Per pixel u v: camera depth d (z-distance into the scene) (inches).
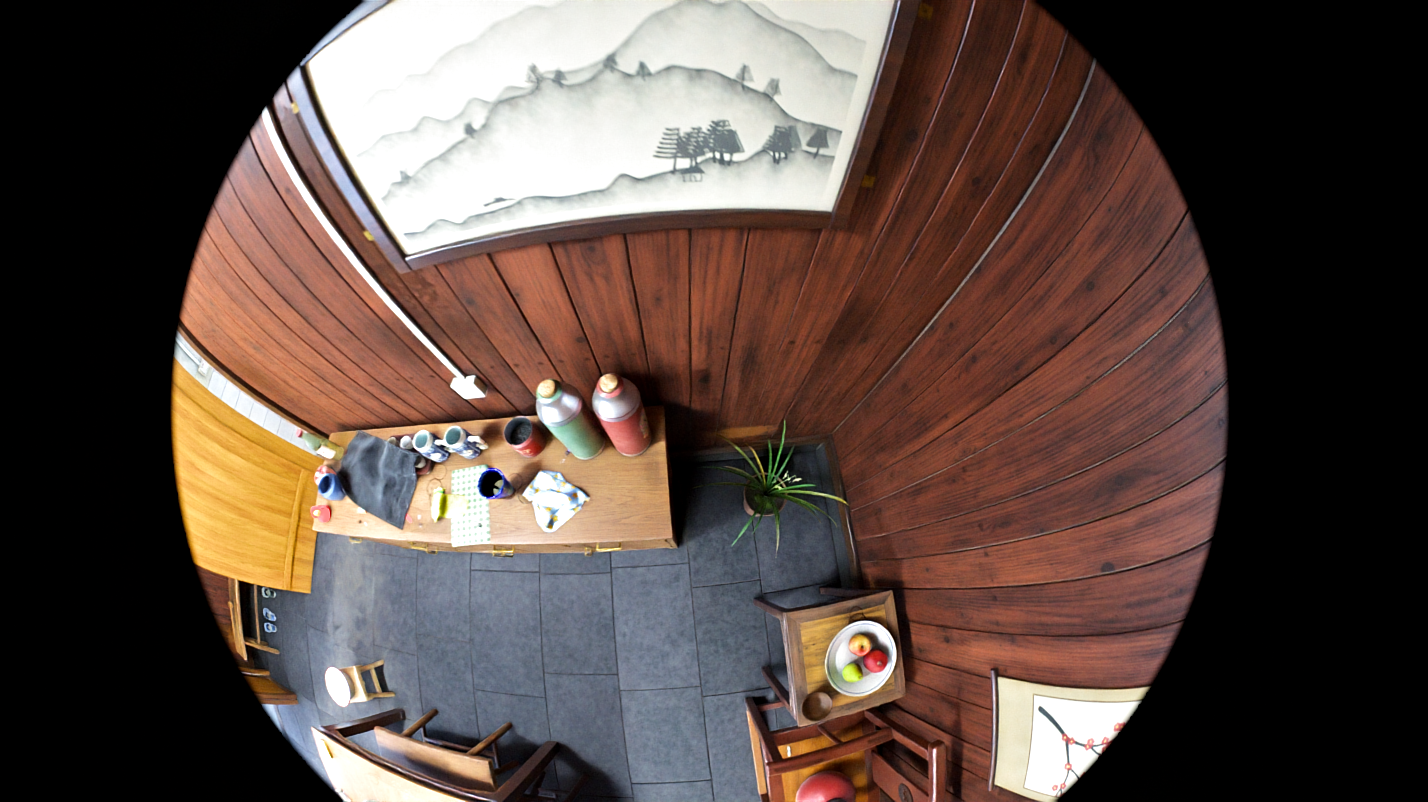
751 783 50.09
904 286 32.61
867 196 23.05
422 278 24.85
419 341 32.01
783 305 34.51
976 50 11.20
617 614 66.14
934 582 38.97
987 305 29.02
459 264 24.60
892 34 10.87
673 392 49.09
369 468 42.82
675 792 48.95
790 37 12.11
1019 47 9.54
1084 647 15.25
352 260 20.33
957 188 21.59
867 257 28.94
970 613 31.41
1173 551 8.94
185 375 22.04
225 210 8.81
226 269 13.45
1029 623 22.56
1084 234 16.12
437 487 43.11
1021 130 15.53
